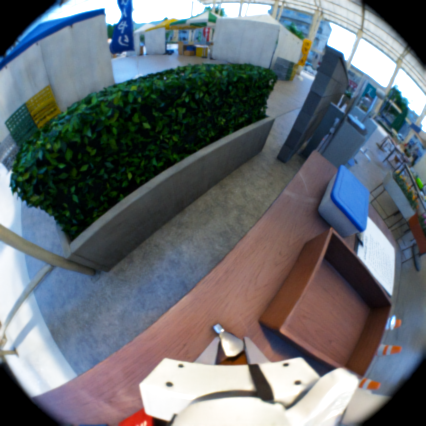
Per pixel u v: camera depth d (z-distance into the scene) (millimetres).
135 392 131
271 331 207
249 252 291
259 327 223
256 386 55
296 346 166
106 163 497
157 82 449
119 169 558
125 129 456
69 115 293
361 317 209
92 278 793
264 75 726
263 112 1122
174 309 230
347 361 152
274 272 275
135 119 447
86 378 116
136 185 724
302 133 1119
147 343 193
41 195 323
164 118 545
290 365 82
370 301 213
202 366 98
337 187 300
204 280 259
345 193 295
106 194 606
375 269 277
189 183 915
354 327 199
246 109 949
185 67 554
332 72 567
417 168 1665
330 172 450
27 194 255
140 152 609
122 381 139
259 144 1337
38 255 368
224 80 582
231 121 908
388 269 276
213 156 900
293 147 1286
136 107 420
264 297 251
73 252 499
